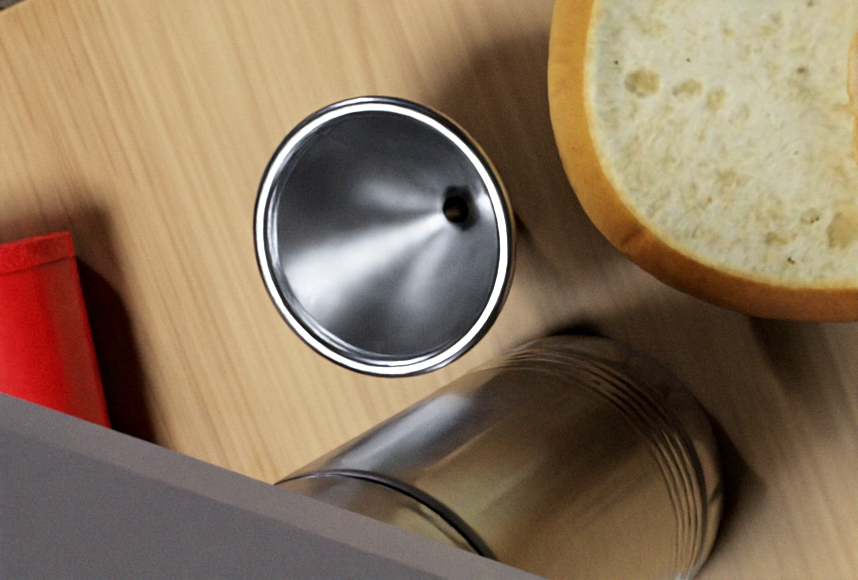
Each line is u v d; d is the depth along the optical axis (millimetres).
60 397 639
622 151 543
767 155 534
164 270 663
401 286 588
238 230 651
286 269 576
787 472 601
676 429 580
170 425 671
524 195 616
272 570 64
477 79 615
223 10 640
